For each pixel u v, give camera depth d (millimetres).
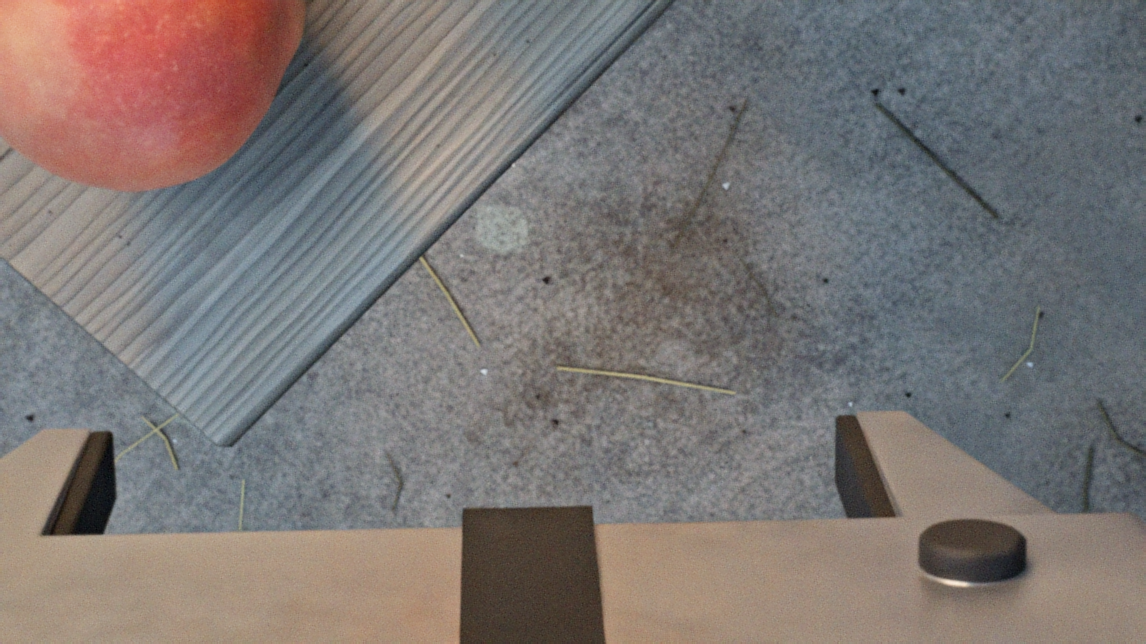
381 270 797
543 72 760
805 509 1775
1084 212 1649
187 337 821
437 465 1822
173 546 172
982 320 1693
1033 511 244
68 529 248
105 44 696
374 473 1835
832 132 1663
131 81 699
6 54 706
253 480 1858
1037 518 174
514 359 1776
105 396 1856
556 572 164
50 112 707
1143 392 1690
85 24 695
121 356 829
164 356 825
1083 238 1657
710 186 1695
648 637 157
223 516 1876
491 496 1823
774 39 1647
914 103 1644
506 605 159
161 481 1875
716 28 1652
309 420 1829
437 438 1813
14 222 817
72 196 809
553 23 753
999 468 1733
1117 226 1649
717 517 1792
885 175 1667
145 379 830
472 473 1819
